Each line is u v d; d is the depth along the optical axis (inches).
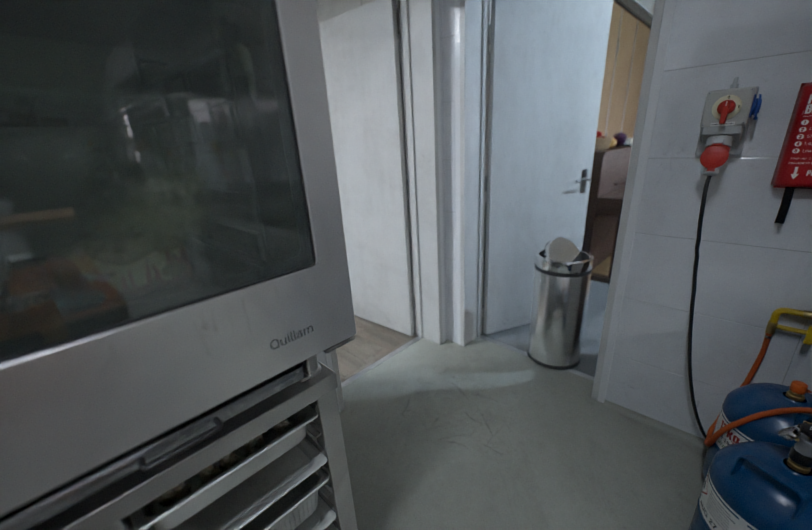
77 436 17.00
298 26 20.49
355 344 97.19
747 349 53.08
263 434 31.03
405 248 90.13
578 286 74.86
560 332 78.87
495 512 51.75
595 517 50.33
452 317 93.39
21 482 15.88
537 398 73.60
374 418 70.69
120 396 17.94
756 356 52.60
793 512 32.11
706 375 57.70
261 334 22.85
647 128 53.40
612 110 161.52
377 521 51.42
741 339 53.22
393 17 72.64
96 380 17.08
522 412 70.11
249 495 28.48
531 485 55.43
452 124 76.28
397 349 93.57
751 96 42.45
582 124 87.51
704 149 48.88
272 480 29.66
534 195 88.91
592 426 65.86
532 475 57.05
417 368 85.46
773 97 44.00
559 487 54.87
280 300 23.33
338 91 88.05
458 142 76.46
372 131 85.10
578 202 94.97
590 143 90.26
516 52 75.43
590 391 74.74
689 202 52.66
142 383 18.53
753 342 52.36
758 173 46.84
